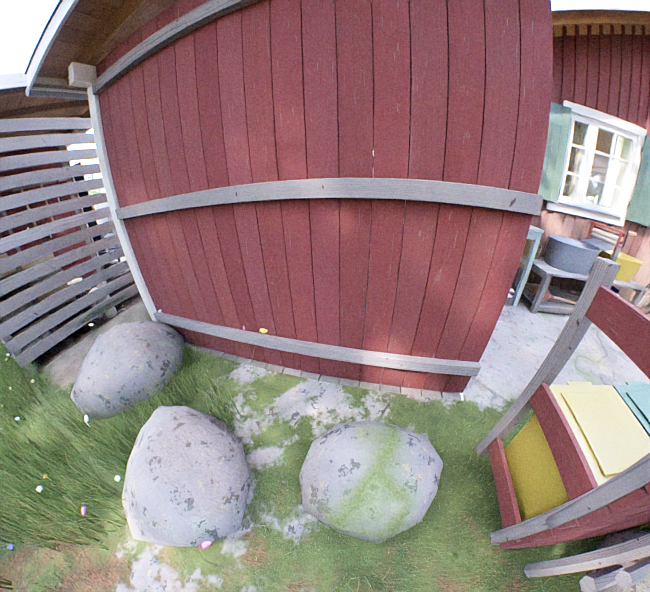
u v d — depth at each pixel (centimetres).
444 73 48.3
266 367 134.9
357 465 60.9
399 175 68.2
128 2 42.4
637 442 26.9
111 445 73.0
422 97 54.0
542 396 49.4
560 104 117.2
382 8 41.5
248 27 51.1
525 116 46.9
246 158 77.4
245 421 99.9
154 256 117.6
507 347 136.7
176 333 138.1
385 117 60.1
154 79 65.4
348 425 80.7
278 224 88.1
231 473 63.8
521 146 51.9
